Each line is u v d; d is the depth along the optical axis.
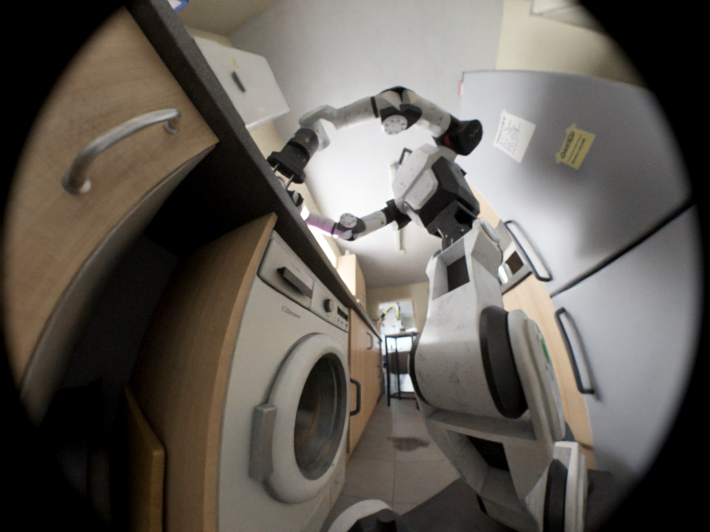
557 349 0.337
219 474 0.098
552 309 0.376
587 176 0.160
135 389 0.178
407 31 0.454
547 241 0.343
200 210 0.271
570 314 0.268
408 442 0.718
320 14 0.380
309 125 0.352
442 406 0.161
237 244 0.281
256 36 0.436
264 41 0.478
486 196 0.641
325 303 0.513
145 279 0.306
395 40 0.517
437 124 0.331
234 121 0.152
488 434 0.107
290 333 0.328
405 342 10.372
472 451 0.149
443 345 0.173
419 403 0.204
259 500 0.121
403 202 0.546
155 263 0.340
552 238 0.320
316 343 0.360
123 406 0.128
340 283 0.594
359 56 0.630
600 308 0.174
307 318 0.410
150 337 0.253
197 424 0.113
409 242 2.509
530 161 0.323
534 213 0.376
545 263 0.364
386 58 0.631
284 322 0.314
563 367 0.298
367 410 0.887
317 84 0.801
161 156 0.090
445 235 0.390
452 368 0.147
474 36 0.375
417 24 0.404
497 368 0.105
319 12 0.368
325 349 0.388
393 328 6.842
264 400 0.221
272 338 0.271
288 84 0.777
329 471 0.266
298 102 0.911
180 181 0.192
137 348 0.251
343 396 0.494
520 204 0.433
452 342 0.163
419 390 0.188
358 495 0.341
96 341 0.150
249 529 0.080
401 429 0.916
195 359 0.164
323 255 0.463
